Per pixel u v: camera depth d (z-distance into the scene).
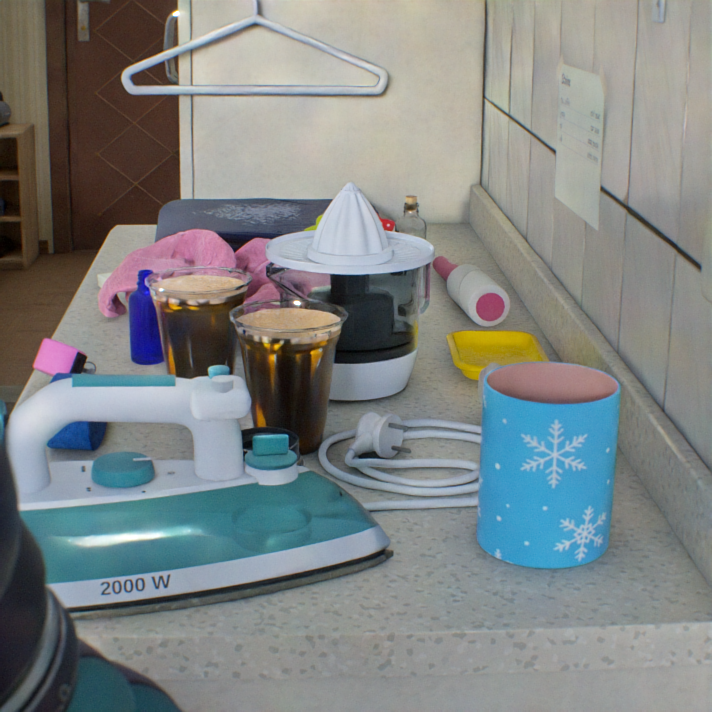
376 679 0.851
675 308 1.038
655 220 1.091
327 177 2.007
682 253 1.023
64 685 0.270
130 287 1.484
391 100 1.978
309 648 0.837
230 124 1.974
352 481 1.063
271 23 1.885
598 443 0.906
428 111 1.987
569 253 1.422
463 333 1.417
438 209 2.033
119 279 1.494
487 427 0.928
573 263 1.404
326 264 1.236
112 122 5.561
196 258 1.558
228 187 2.002
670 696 0.871
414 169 2.012
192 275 1.264
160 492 0.860
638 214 1.149
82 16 5.409
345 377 1.234
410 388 1.294
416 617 0.858
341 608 0.868
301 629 0.840
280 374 1.088
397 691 0.855
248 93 1.914
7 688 0.256
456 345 1.406
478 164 2.016
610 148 1.237
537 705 0.865
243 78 1.954
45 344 1.267
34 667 0.263
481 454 0.945
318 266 1.192
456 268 1.575
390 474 1.087
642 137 1.126
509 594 0.889
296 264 1.202
